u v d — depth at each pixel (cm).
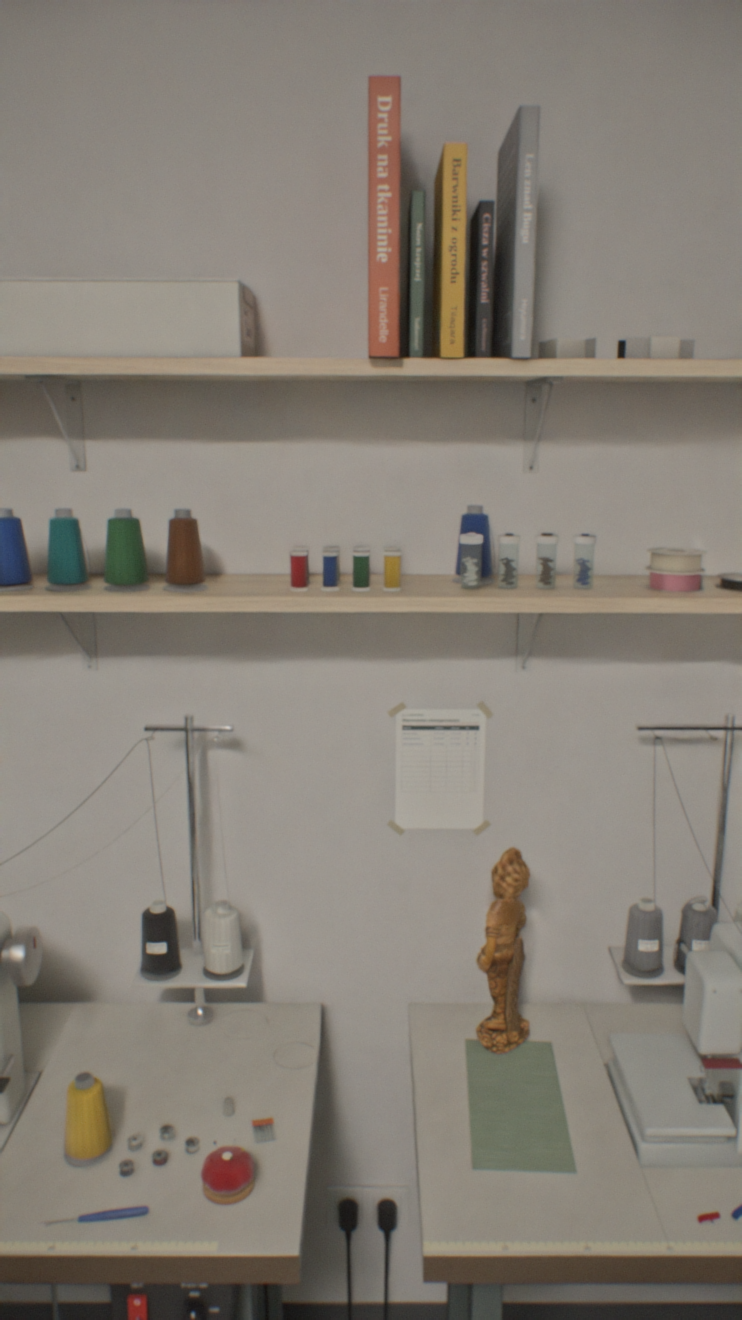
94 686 169.3
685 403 159.4
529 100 149.7
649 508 163.0
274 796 173.7
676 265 154.8
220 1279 125.0
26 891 177.5
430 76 148.9
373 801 174.0
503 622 167.1
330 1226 193.0
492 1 146.7
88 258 154.3
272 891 177.6
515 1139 144.2
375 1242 193.8
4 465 161.2
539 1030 170.1
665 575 148.5
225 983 161.2
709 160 151.5
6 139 150.6
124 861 176.3
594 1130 146.2
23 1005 176.9
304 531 163.7
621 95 149.5
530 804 174.2
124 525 145.6
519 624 166.6
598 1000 182.5
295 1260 124.4
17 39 147.7
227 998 182.2
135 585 148.4
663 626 167.3
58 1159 140.2
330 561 147.6
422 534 163.8
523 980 181.6
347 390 158.8
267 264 154.6
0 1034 143.8
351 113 150.0
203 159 151.3
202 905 178.2
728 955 144.7
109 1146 140.8
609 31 147.7
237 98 149.5
